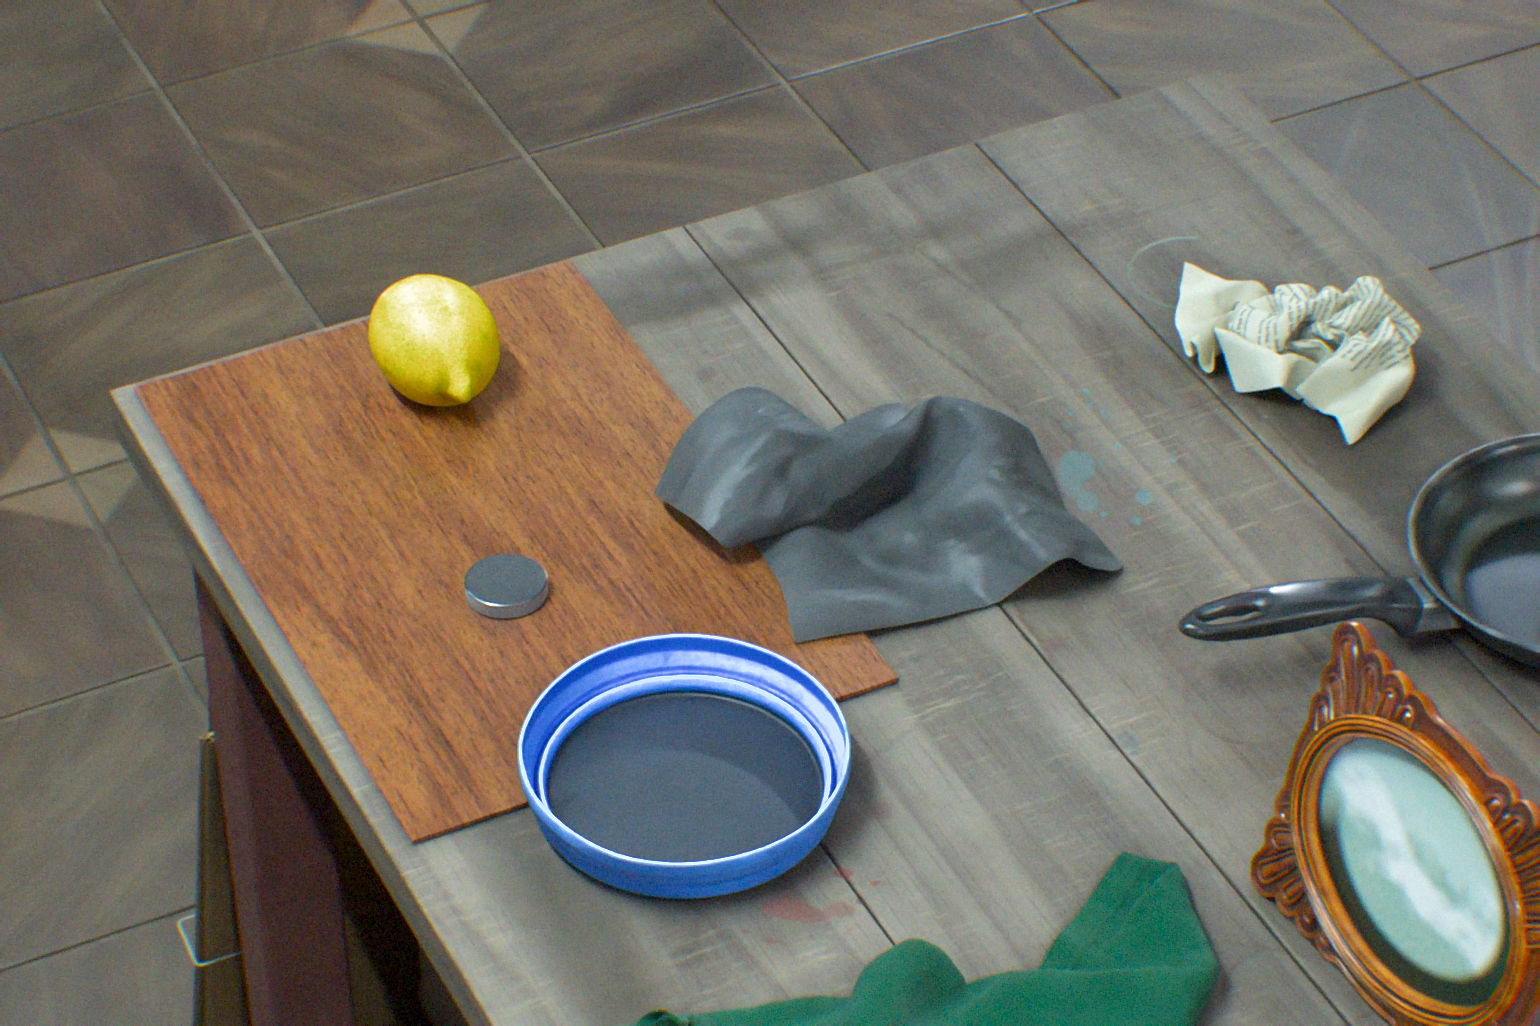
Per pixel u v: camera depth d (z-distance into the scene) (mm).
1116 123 2765
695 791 2237
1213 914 2173
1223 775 2257
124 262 3979
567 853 2196
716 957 2152
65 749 3429
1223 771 2260
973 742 2281
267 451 2487
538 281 2622
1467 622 2309
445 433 2499
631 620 2360
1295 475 2465
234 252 3990
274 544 2418
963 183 2710
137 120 4175
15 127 4172
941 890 2190
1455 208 4025
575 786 2243
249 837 2691
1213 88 2797
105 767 3410
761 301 2609
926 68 4232
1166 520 2432
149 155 4124
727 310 2602
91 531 3655
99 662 3515
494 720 2294
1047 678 2323
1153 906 2158
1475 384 2533
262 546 2416
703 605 2370
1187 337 2546
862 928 2168
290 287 3943
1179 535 2421
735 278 2629
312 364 2556
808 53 4257
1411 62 4232
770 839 2214
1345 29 4284
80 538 3647
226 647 2589
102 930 3259
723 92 4201
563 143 4132
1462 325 2581
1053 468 2472
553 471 2469
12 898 3289
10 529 3658
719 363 2559
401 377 2485
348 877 2923
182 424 2509
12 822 3359
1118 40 4270
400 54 4265
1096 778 2257
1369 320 2518
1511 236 3986
